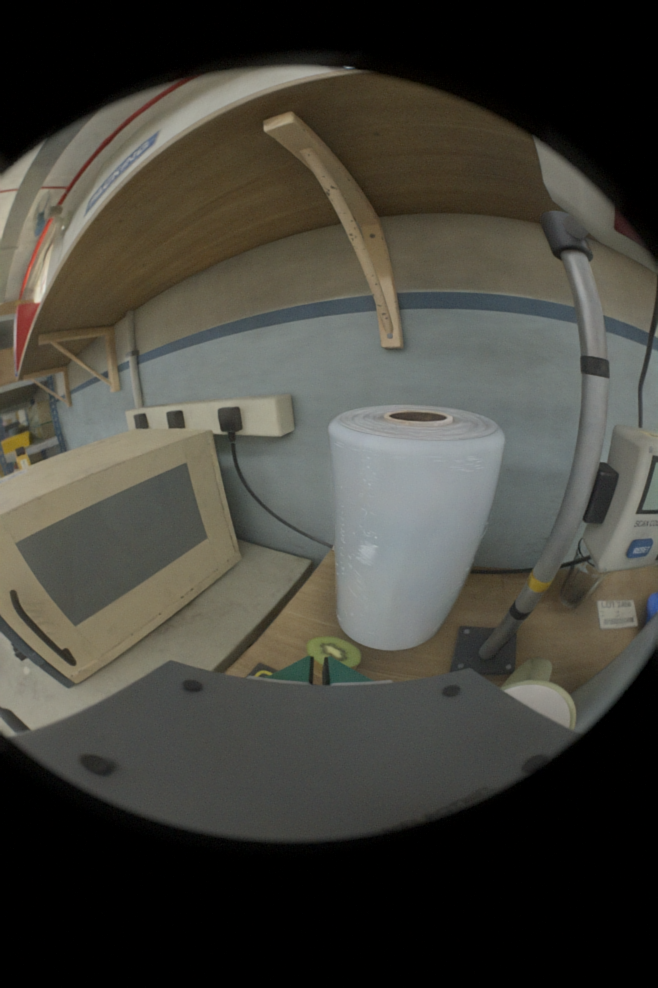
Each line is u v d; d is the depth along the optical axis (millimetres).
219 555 426
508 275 192
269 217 238
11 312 763
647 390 103
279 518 437
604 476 82
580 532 225
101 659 208
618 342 122
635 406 129
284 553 501
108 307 439
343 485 195
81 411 909
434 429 170
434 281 248
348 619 240
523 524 282
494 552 317
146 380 581
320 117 53
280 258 329
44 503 188
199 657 266
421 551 166
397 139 70
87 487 235
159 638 291
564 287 149
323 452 413
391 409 247
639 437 54
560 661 102
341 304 320
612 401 158
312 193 184
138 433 450
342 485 197
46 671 127
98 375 594
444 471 143
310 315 346
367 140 80
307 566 458
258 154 106
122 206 135
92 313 436
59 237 796
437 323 270
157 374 551
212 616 346
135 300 456
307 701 51
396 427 181
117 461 275
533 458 255
